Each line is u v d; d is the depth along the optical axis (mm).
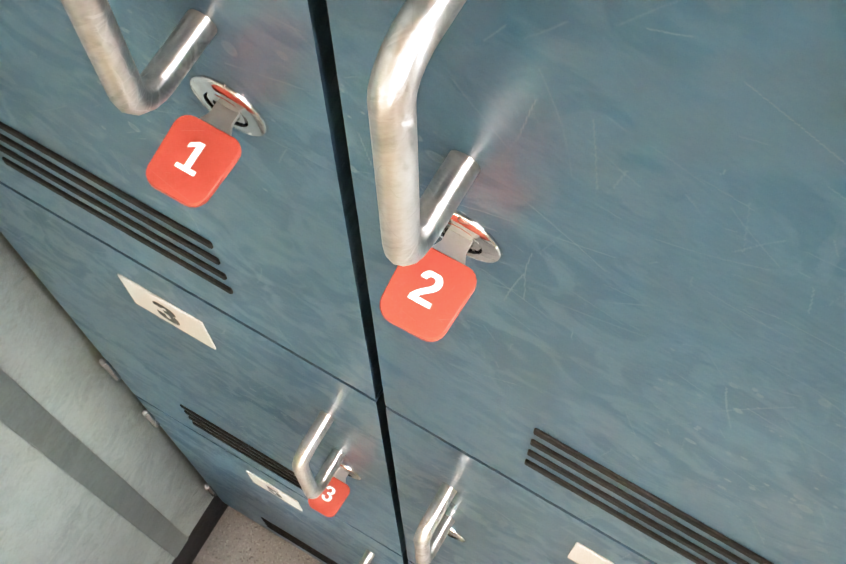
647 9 246
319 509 916
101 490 1335
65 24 434
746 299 331
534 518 714
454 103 325
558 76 286
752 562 546
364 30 318
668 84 264
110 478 1342
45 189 671
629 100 278
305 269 532
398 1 296
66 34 442
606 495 579
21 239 840
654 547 618
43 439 1134
